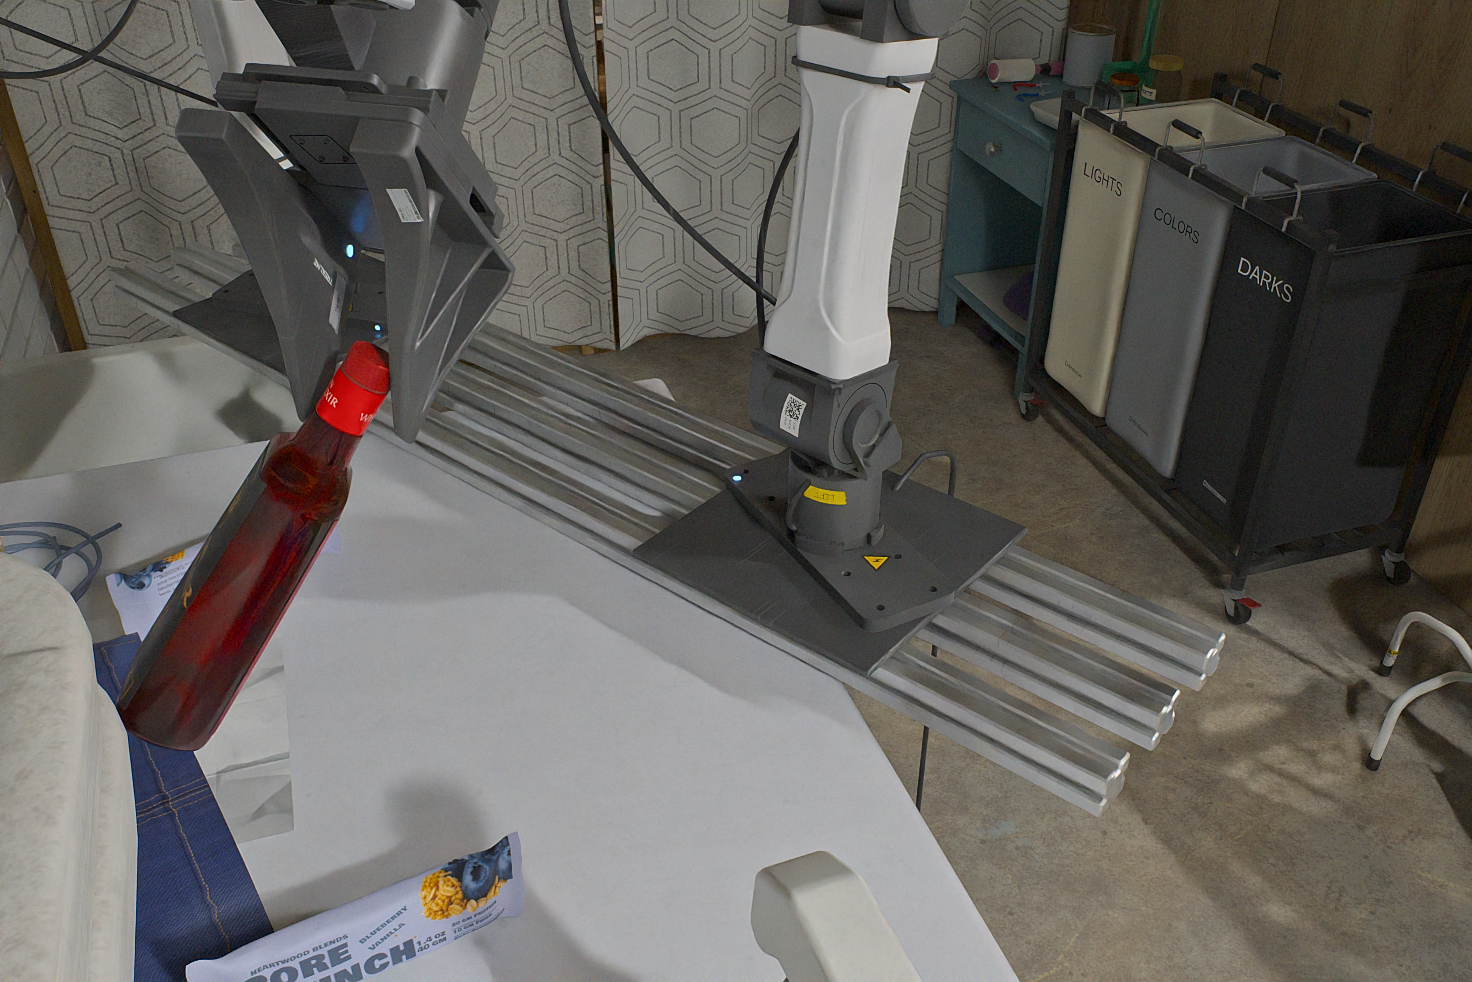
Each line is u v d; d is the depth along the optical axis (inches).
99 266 109.16
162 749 30.67
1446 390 90.40
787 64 119.52
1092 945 71.91
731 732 31.25
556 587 36.01
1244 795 81.06
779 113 121.95
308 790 29.75
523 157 115.86
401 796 29.58
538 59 112.18
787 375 31.73
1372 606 96.60
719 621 34.74
